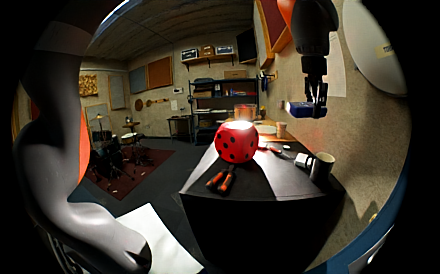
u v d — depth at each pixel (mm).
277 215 302
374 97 106
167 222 1034
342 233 153
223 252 484
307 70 210
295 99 743
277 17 498
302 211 277
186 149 2961
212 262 623
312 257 233
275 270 446
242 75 2383
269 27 735
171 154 2707
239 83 2844
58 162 78
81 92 1805
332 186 262
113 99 2997
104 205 1084
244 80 2505
